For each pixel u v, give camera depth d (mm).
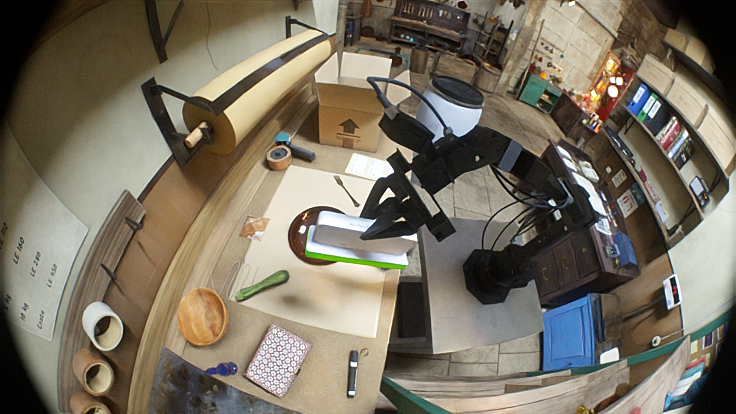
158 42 237
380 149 979
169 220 458
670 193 553
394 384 572
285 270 588
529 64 3607
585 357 782
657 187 692
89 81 122
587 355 774
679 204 458
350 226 293
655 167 705
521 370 1165
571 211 303
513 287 661
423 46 3571
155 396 295
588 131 3420
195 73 398
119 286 284
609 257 884
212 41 397
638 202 897
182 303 434
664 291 462
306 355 469
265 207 731
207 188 605
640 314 655
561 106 3915
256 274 595
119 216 273
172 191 452
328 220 287
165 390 322
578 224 308
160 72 289
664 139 510
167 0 190
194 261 565
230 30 437
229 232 656
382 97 182
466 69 3624
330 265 648
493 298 633
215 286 549
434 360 1219
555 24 2676
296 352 446
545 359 1132
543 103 4453
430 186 267
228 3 364
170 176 434
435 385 729
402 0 4432
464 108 1334
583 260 1063
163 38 228
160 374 346
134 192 323
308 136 975
